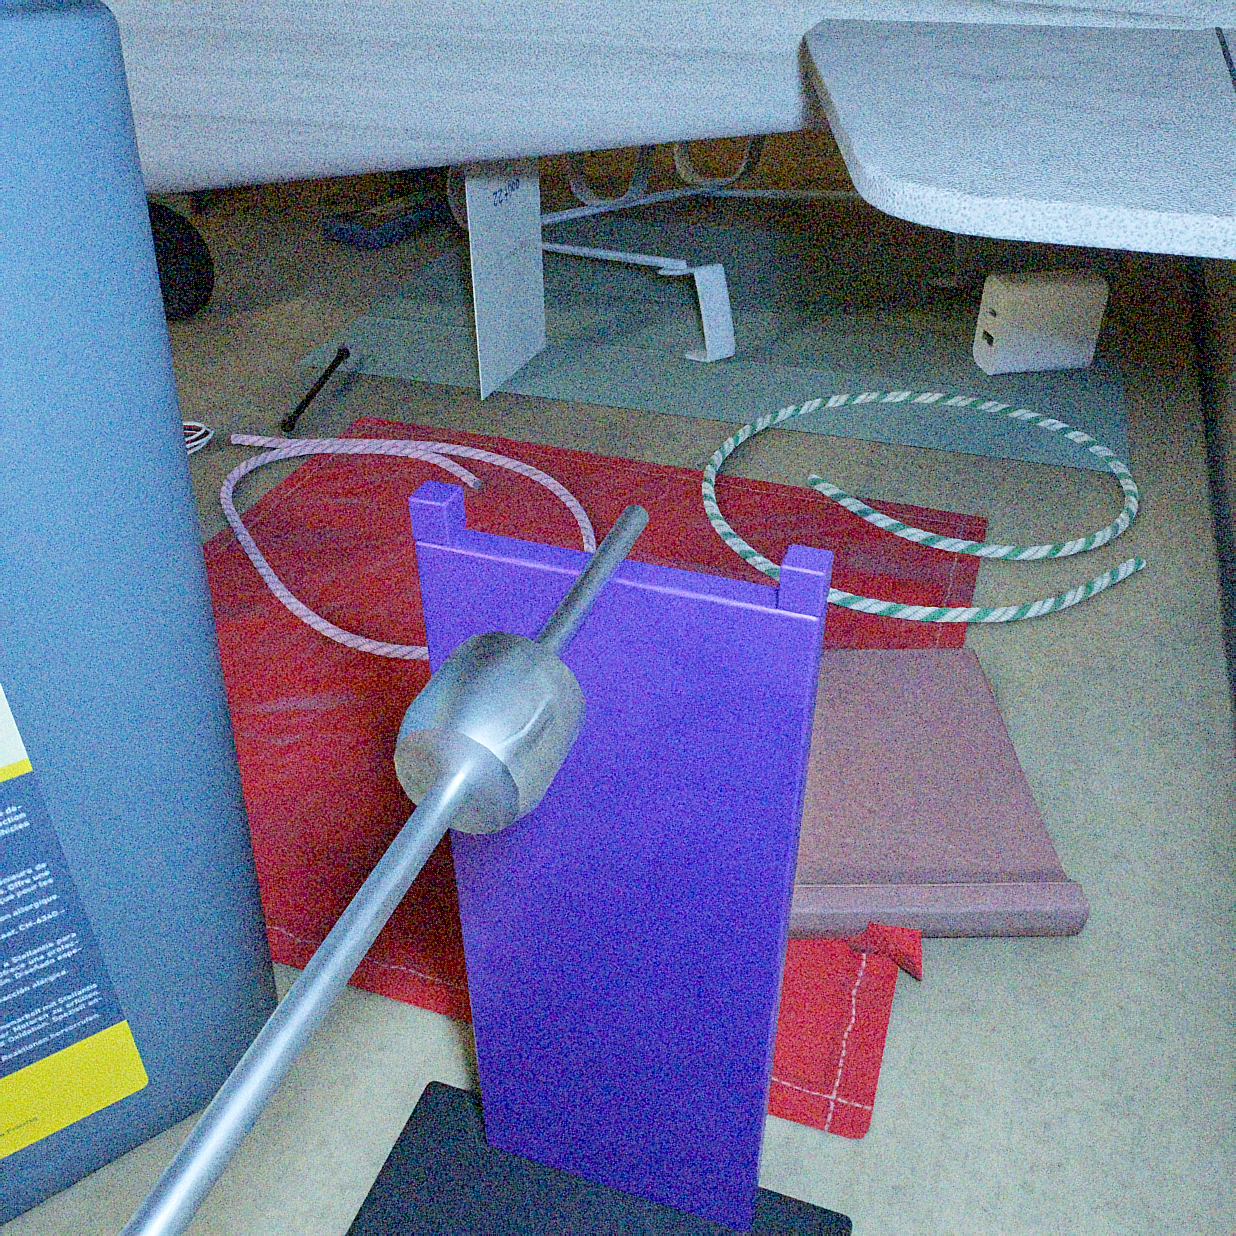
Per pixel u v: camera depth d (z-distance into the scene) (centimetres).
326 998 10.4
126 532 20.2
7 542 18.7
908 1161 26.9
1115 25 33.2
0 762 20.4
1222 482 56.0
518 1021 23.2
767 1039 20.9
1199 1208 26.0
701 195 88.6
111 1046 25.0
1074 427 57.1
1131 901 33.1
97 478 19.4
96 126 17.8
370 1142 27.3
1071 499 51.5
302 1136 27.4
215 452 55.2
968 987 30.7
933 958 31.5
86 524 19.5
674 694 17.2
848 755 36.6
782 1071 28.6
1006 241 80.2
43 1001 23.4
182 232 64.9
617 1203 25.3
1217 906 32.9
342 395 60.3
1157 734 38.9
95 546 19.8
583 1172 25.5
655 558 47.4
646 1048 22.3
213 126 41.7
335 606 44.7
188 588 22.3
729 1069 21.7
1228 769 37.5
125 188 18.7
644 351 64.8
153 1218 8.7
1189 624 43.9
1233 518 51.9
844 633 43.3
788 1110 27.8
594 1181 25.6
